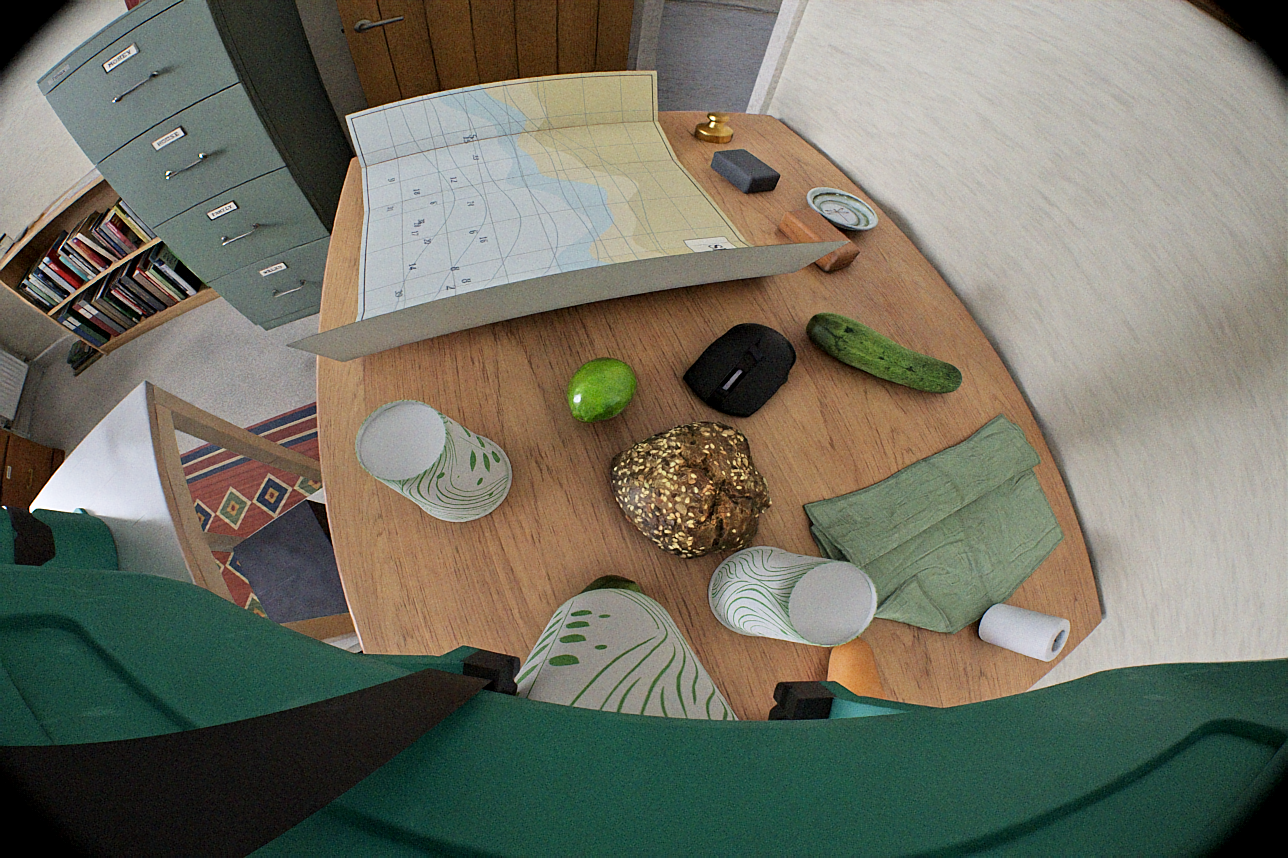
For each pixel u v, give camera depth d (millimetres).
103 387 1037
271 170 659
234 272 897
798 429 352
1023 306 374
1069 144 217
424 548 290
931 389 359
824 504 326
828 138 534
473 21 704
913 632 293
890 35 303
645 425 342
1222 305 144
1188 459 212
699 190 463
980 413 381
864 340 342
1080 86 157
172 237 655
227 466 1015
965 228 404
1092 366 310
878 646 287
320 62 703
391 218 412
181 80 286
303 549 687
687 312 387
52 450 815
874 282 432
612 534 308
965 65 254
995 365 409
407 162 422
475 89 376
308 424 1098
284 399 1123
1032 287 352
